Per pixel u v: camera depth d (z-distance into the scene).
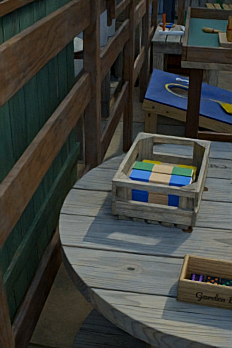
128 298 0.842
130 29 2.269
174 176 1.061
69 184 1.963
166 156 1.233
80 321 1.517
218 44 1.695
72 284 1.673
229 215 1.077
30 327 1.051
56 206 1.784
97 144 1.591
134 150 1.161
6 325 0.835
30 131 1.407
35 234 1.491
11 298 1.352
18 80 0.850
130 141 2.560
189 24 1.914
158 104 2.558
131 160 1.142
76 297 1.615
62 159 1.814
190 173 1.074
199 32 1.870
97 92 1.505
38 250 1.594
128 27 2.219
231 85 3.638
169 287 0.869
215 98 2.821
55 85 1.624
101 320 1.458
